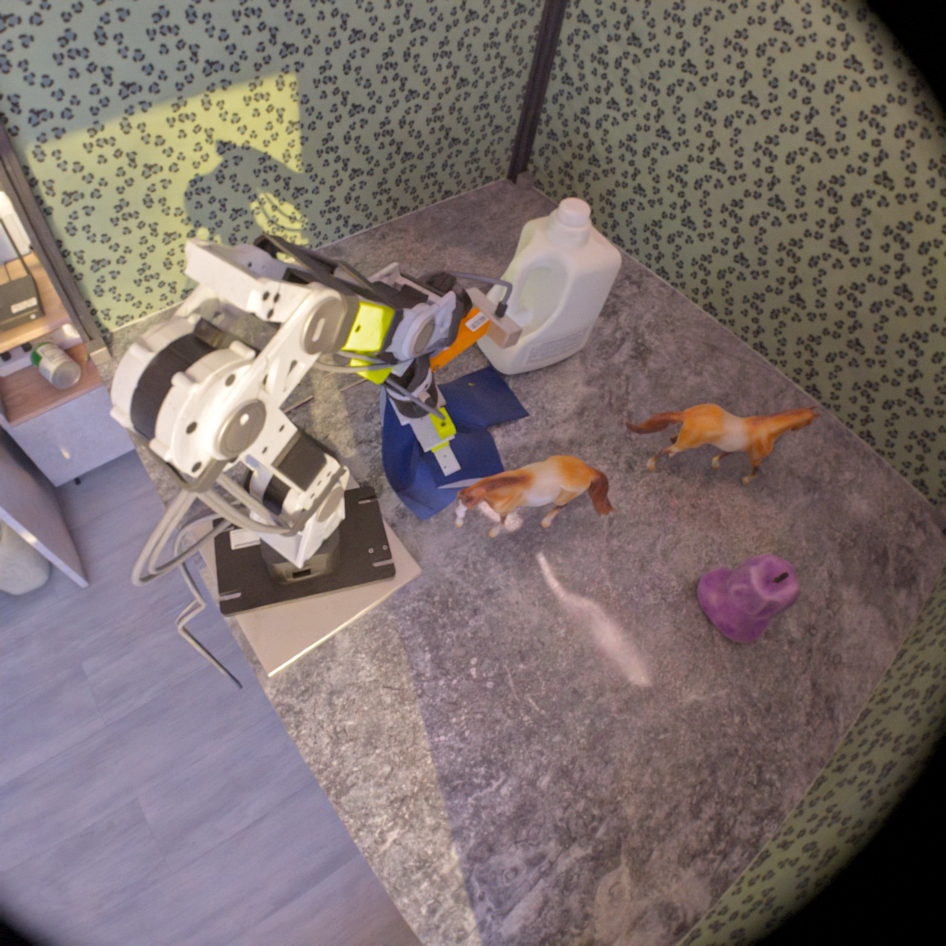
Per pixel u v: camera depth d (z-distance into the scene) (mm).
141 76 642
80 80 602
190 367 312
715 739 579
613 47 888
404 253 1041
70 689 1269
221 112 740
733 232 877
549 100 1054
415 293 511
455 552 698
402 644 629
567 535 720
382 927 1034
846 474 800
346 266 461
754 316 914
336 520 600
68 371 1281
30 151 623
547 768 559
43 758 1172
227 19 653
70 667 1299
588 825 528
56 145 638
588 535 722
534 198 1177
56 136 630
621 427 829
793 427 691
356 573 651
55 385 1270
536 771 557
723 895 482
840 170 693
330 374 853
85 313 799
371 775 549
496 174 1188
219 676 1317
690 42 779
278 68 742
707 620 661
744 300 916
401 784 545
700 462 799
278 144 830
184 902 1034
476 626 646
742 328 944
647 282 1034
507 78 1004
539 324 813
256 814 1149
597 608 665
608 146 997
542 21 942
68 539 1452
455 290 609
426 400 627
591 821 530
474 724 583
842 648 641
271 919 1030
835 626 658
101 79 616
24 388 1297
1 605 1370
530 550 705
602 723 588
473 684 608
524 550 705
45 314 1134
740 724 588
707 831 523
